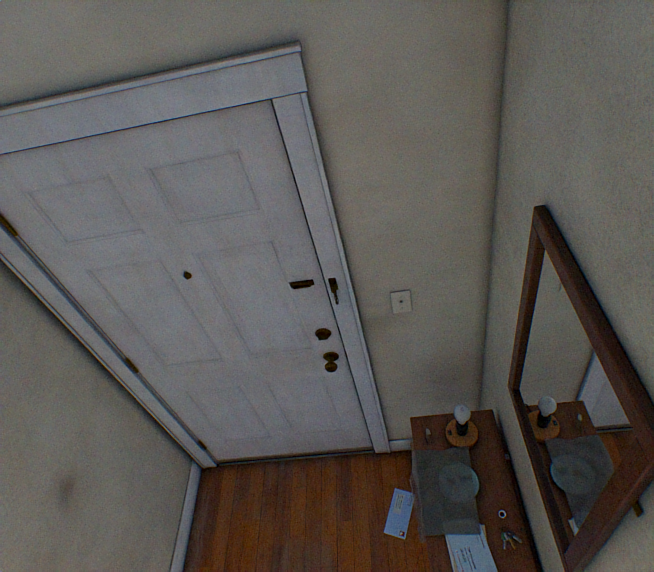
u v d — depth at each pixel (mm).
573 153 781
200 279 1622
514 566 1437
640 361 656
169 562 2298
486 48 1068
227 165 1298
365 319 1778
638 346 656
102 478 1897
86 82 1126
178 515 2440
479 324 1798
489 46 1065
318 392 2165
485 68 1100
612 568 871
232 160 1289
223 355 1950
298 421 2368
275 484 2587
